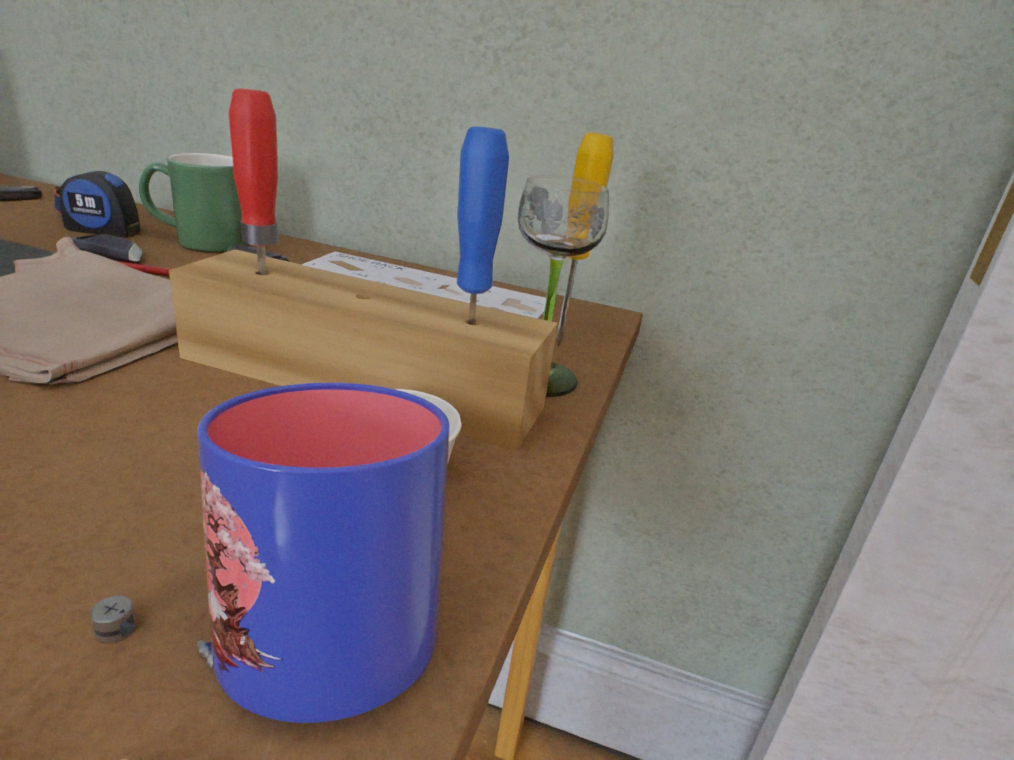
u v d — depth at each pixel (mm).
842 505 777
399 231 809
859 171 633
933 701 650
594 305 726
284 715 228
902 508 570
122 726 235
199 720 241
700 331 744
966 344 502
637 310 757
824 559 813
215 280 456
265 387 469
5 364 443
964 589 582
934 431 535
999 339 493
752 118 642
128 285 588
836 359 711
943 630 605
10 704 237
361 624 223
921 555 582
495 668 287
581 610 968
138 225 750
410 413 277
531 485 401
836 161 635
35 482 347
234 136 429
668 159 681
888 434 726
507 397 420
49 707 238
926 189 622
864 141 622
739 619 888
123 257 653
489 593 316
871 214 645
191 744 232
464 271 422
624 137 685
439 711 256
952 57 576
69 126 897
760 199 670
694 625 916
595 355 598
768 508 808
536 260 770
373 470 207
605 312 709
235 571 216
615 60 659
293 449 282
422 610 244
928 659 622
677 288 732
